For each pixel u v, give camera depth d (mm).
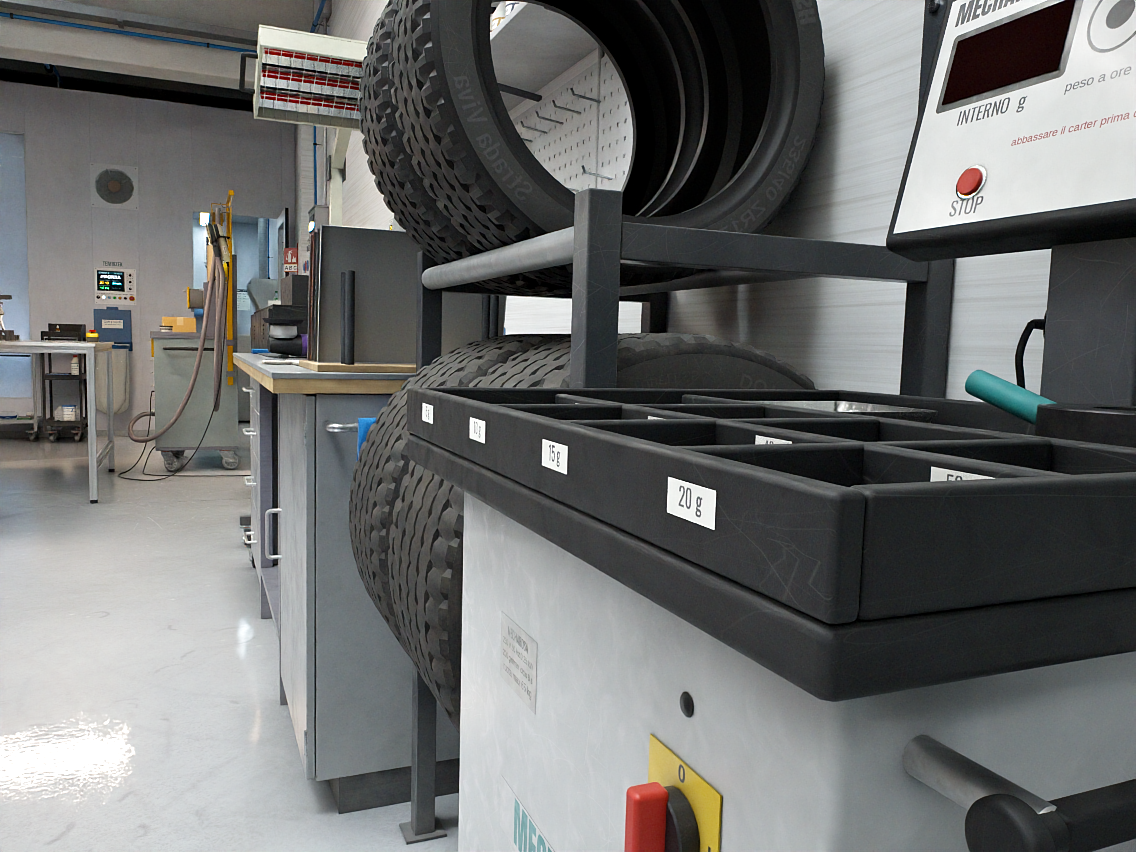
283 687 2282
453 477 622
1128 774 377
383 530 1285
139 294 8115
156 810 1765
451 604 960
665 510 339
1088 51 683
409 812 1784
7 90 7558
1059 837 268
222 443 6211
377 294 1817
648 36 1637
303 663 1755
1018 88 738
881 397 877
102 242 7955
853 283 1289
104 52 6512
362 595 1738
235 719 2194
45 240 7779
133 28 6570
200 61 6769
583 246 920
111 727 2130
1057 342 710
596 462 398
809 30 1258
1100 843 277
